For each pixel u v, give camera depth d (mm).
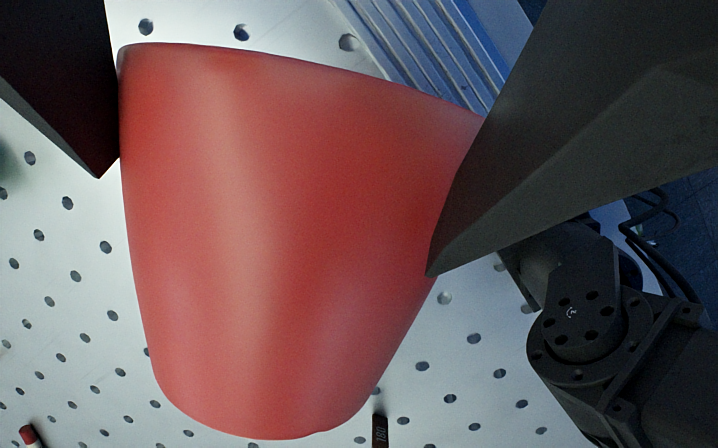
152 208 77
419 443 368
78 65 68
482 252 61
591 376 142
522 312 309
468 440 364
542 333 168
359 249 77
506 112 57
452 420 355
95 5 68
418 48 226
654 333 135
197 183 70
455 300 307
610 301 153
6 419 405
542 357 167
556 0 52
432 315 313
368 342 93
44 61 61
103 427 393
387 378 339
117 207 295
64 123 68
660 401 118
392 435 365
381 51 227
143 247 84
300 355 86
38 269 321
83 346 350
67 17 63
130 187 82
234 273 76
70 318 339
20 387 381
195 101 65
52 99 64
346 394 100
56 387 376
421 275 93
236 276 76
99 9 69
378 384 342
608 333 144
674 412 112
